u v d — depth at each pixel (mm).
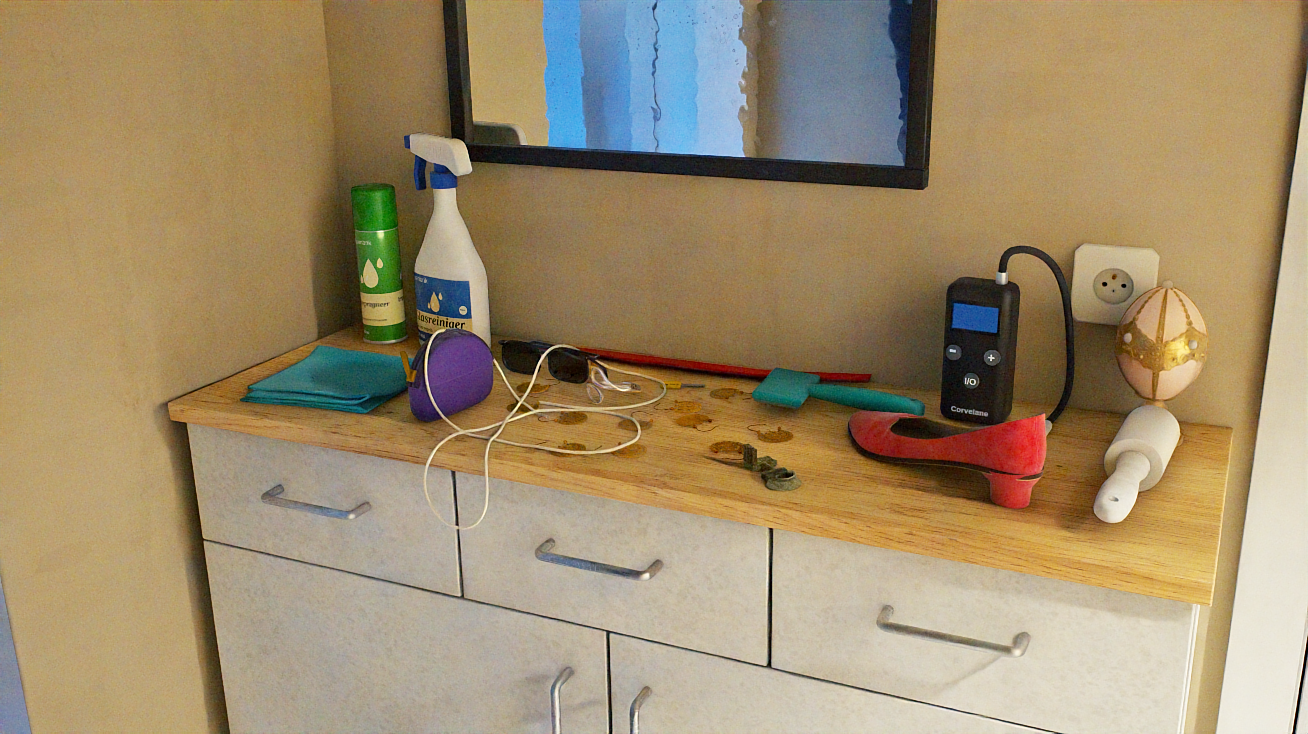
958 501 1166
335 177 1726
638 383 1495
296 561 1465
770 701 1240
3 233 1278
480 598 1360
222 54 1515
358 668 1471
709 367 1540
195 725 1607
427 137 1553
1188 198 1286
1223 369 1319
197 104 1489
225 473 1471
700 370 1522
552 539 1295
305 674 1512
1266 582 1348
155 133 1438
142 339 1456
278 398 1439
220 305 1560
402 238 1717
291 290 1673
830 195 1445
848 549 1155
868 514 1143
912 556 1130
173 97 1455
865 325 1472
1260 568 1347
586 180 1572
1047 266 1365
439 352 1366
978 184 1371
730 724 1268
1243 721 1402
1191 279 1307
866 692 1191
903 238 1423
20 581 1344
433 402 1349
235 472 1463
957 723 1159
